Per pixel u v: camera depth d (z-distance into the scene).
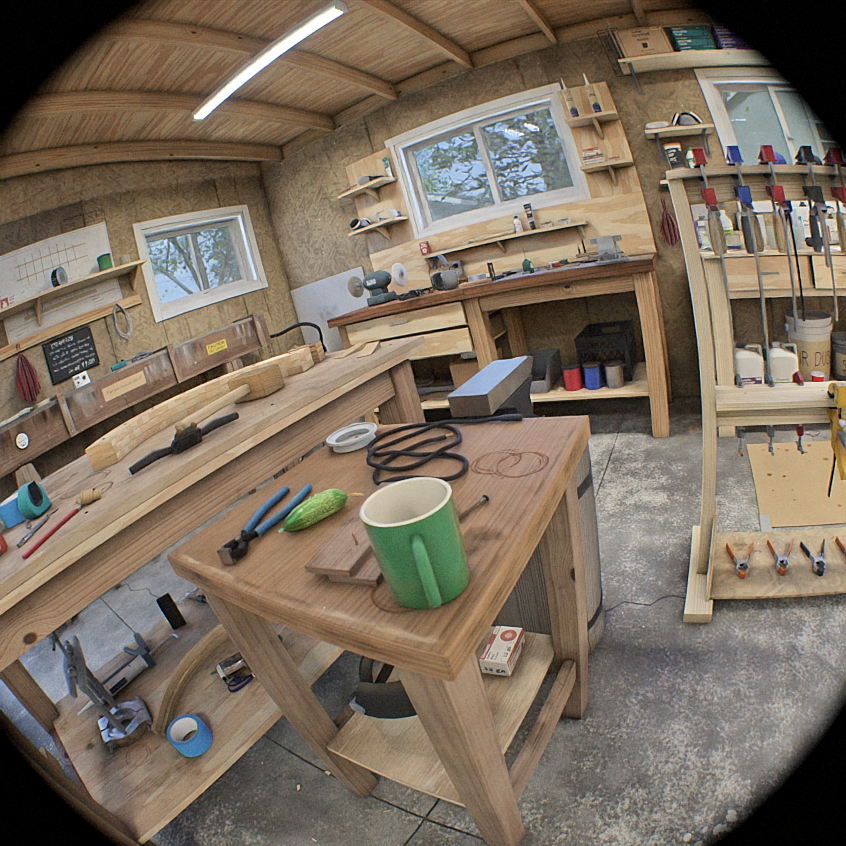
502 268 2.823
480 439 0.742
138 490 0.629
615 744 0.803
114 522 0.583
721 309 1.717
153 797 0.604
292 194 3.415
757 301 2.027
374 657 0.394
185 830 0.716
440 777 0.639
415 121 2.647
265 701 0.896
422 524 0.365
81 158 1.876
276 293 3.731
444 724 0.433
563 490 0.587
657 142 1.955
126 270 2.477
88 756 0.691
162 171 2.696
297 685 0.720
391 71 2.382
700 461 1.816
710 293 1.719
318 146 3.095
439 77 2.423
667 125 1.743
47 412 1.850
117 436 0.909
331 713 1.132
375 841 0.704
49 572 0.477
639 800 0.631
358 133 2.888
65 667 0.715
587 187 2.310
